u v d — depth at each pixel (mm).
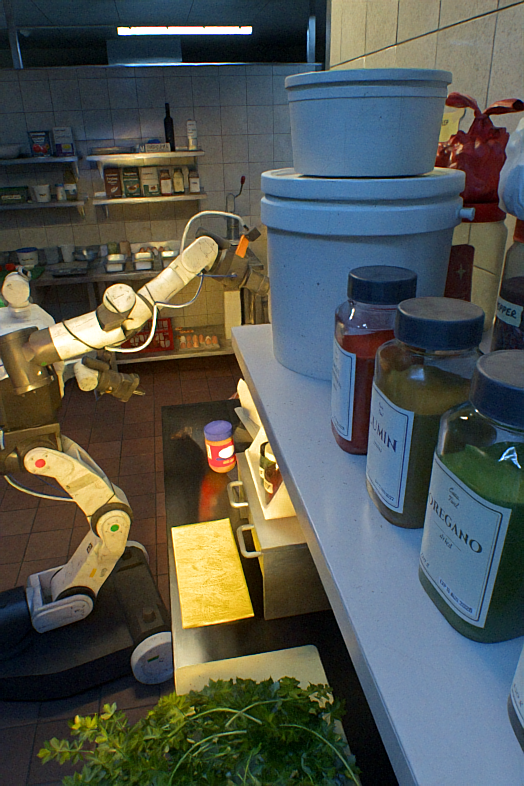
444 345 388
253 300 4710
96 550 1860
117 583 2104
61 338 1311
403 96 588
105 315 1326
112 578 2148
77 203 3894
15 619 1804
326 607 1047
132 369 4478
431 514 363
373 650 349
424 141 628
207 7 4379
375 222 608
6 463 1597
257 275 1470
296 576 997
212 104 4039
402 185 594
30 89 3785
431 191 608
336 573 411
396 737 302
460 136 800
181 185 4088
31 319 1472
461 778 276
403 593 391
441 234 655
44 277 3769
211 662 929
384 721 321
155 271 3831
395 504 443
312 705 790
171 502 1369
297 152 674
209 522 1288
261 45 6486
